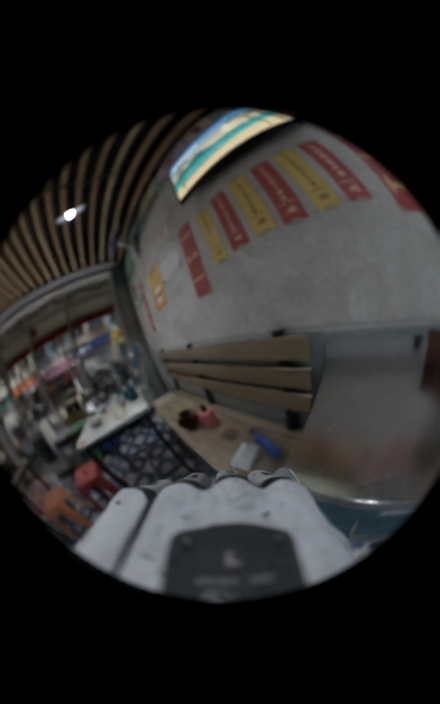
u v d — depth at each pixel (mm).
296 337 409
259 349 535
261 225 346
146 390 2074
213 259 557
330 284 305
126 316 1861
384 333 223
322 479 99
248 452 522
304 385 449
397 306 164
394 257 109
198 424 895
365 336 271
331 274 288
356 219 136
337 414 182
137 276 1340
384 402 132
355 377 236
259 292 490
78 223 414
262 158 140
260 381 599
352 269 233
